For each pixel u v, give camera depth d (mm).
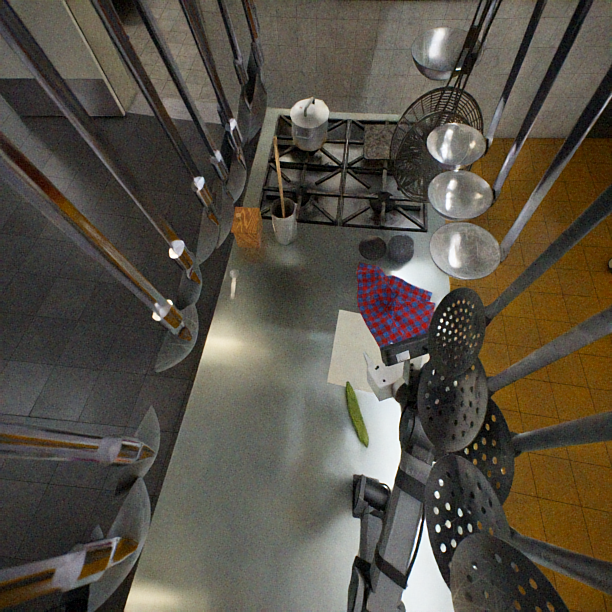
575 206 2478
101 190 2703
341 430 984
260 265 1263
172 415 1902
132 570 1609
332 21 2290
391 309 1110
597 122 2662
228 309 1180
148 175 2773
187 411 1024
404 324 1128
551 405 1876
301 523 888
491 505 346
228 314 1171
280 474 938
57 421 1917
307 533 879
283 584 838
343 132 1667
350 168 1479
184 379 1993
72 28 2537
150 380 1998
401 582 496
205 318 2173
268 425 996
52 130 3016
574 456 1767
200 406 1029
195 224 2537
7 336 2158
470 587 309
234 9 2321
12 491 1776
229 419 1008
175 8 3873
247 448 971
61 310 2230
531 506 1675
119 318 2192
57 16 2479
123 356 2073
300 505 905
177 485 938
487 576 299
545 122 2693
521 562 273
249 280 1233
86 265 2385
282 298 1194
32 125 3045
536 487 1709
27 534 1692
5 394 1996
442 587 830
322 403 1020
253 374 1068
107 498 1739
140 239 2481
